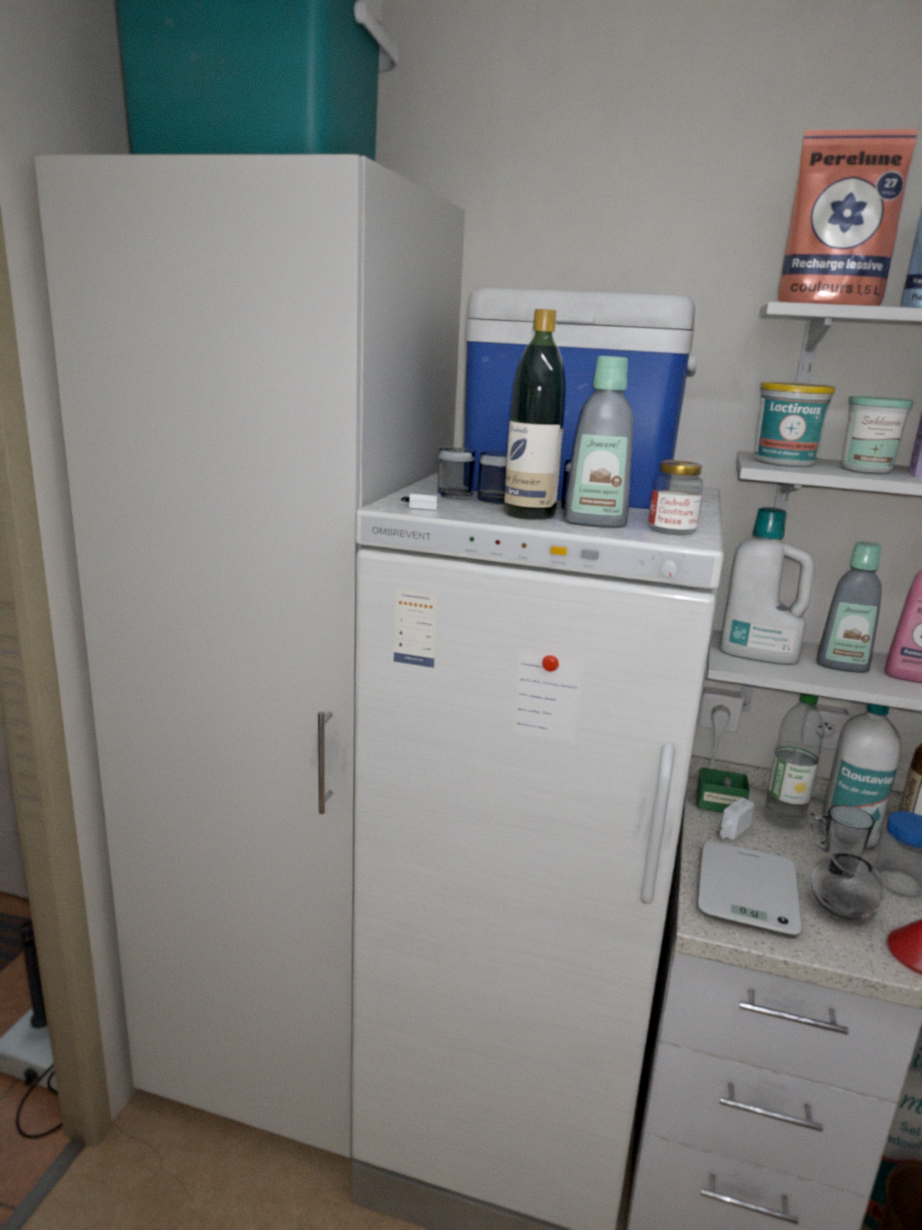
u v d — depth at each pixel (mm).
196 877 1662
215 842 1619
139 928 1754
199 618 1467
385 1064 1589
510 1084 1515
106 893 1788
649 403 1313
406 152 1643
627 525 1246
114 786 1649
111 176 1262
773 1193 1497
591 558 1166
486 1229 1685
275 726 1492
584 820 1303
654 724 1221
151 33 1263
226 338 1290
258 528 1377
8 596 1441
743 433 1626
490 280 1672
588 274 1617
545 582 1201
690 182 1521
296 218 1202
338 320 1231
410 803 1387
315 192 1183
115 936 1841
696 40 1452
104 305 1332
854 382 1545
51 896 1648
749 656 1583
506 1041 1486
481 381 1377
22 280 1349
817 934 1382
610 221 1578
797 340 1550
